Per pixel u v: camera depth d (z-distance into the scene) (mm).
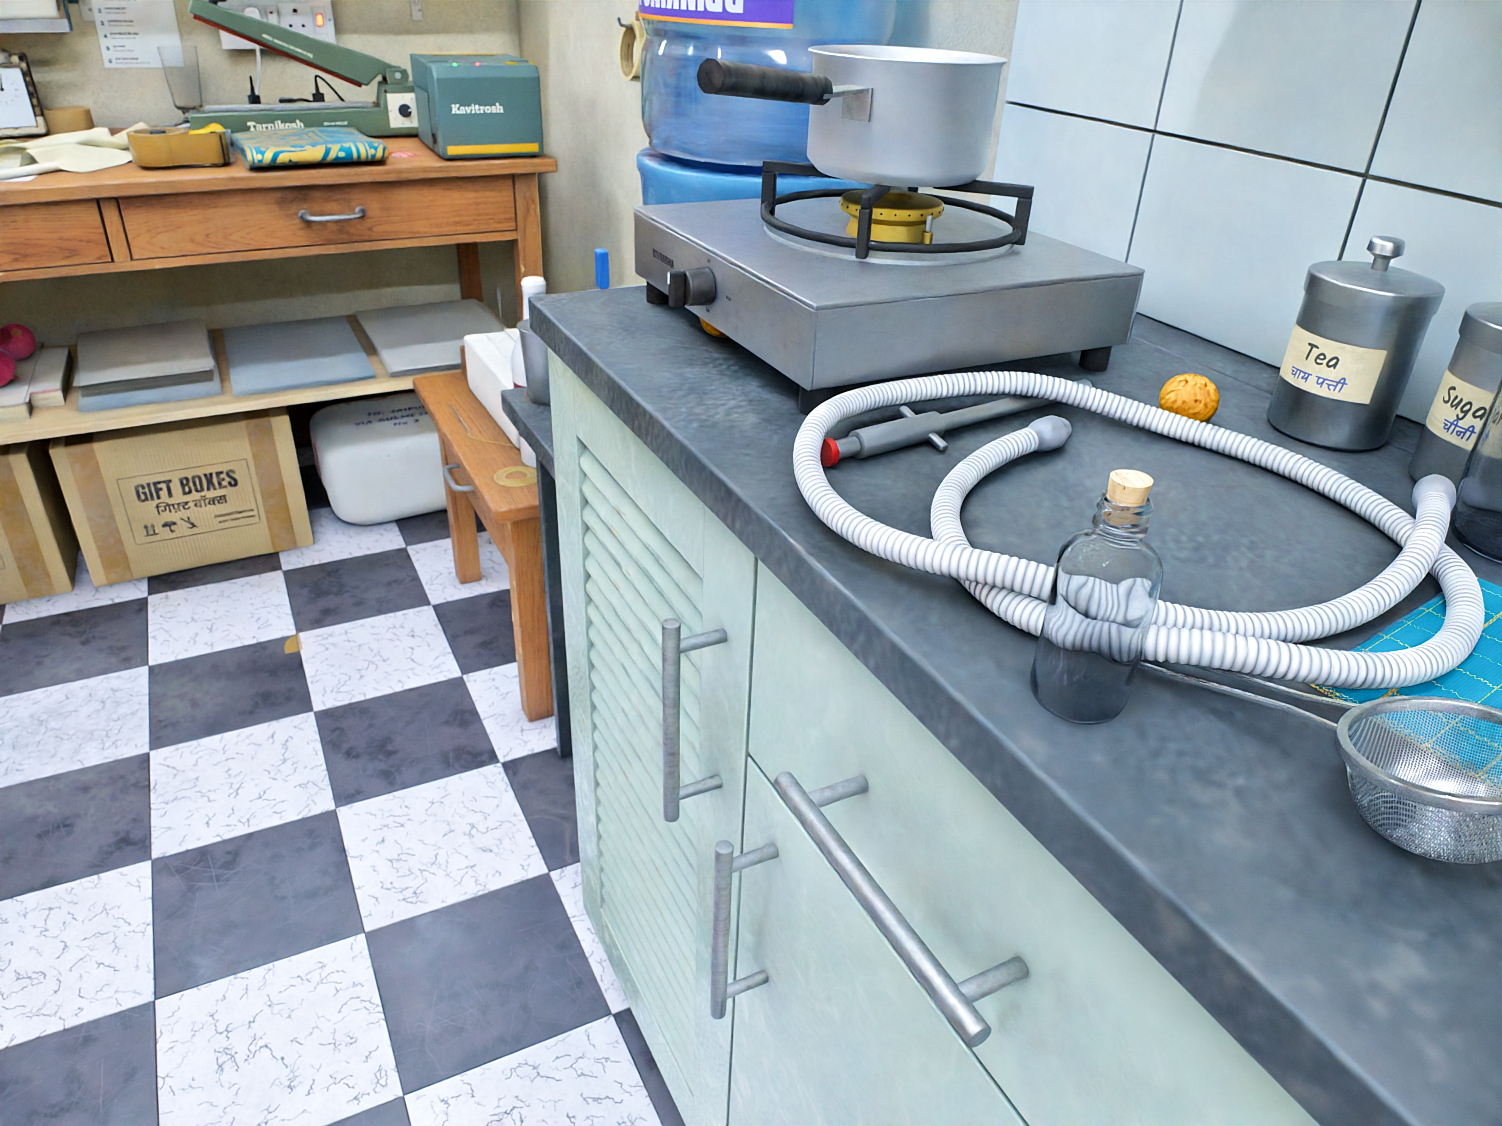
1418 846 336
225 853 1423
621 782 996
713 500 603
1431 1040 286
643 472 748
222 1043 1173
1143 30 842
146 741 1614
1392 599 472
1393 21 664
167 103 2108
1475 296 656
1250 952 312
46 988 1221
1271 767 387
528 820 1505
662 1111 1130
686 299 738
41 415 1819
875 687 506
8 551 1883
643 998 1090
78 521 1916
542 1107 1127
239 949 1287
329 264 2407
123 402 1857
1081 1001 408
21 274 1612
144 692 1719
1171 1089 370
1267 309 795
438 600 2003
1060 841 376
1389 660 412
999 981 430
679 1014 982
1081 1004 408
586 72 2019
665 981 1010
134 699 1702
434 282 2540
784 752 622
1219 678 436
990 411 661
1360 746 400
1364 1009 295
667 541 758
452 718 1698
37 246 1602
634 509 805
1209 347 836
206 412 1883
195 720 1663
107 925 1306
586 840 1180
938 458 621
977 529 544
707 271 735
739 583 631
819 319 626
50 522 1905
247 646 1845
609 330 806
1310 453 653
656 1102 1139
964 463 580
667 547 756
